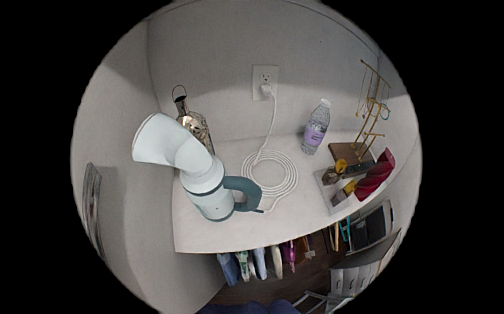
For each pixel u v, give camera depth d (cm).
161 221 27.1
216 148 48.4
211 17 16.3
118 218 12.1
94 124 7.9
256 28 21.3
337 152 45.1
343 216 33.1
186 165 19.3
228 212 32.0
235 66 30.3
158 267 16.8
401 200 40.3
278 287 90.4
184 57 24.8
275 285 92.6
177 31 17.1
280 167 43.9
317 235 124.2
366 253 60.7
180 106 26.5
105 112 10.5
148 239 18.8
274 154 46.1
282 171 43.1
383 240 49.7
